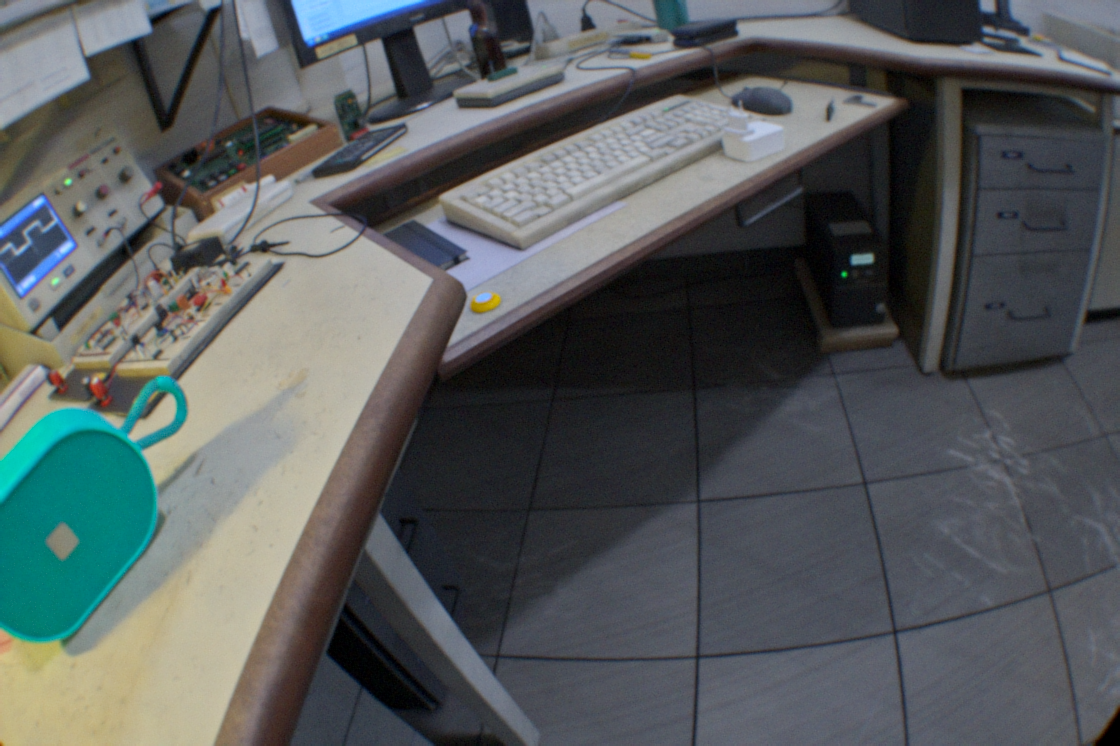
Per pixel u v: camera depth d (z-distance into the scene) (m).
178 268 0.637
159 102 0.957
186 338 0.446
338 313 0.436
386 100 1.246
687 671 0.863
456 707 0.889
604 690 0.870
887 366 1.300
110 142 0.687
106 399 0.410
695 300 1.702
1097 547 0.720
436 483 1.347
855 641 0.812
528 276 0.607
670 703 0.823
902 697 0.699
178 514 0.290
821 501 1.063
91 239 0.628
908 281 1.414
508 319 0.547
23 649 0.210
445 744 0.831
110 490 0.249
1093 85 0.675
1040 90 0.795
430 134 0.835
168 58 0.981
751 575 0.980
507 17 1.248
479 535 1.200
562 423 1.419
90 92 0.759
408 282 0.449
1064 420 0.983
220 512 0.285
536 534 1.173
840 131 0.772
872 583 0.887
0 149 0.596
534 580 1.083
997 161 0.870
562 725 0.831
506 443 1.406
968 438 1.057
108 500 0.248
